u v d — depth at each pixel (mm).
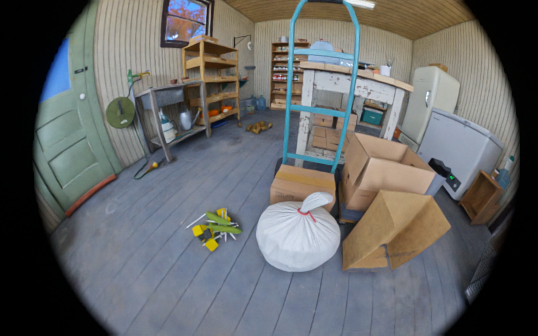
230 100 2815
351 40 2226
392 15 1085
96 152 607
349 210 610
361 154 537
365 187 507
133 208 612
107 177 720
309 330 233
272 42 2834
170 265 401
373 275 393
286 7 1823
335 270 457
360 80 650
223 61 1666
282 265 407
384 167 446
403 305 204
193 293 324
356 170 546
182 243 522
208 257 492
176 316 207
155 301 222
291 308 323
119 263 274
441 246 358
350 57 437
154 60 993
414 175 405
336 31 2226
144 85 1007
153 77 1083
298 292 384
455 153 677
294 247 348
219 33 1787
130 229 475
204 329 199
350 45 2305
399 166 420
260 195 889
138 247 408
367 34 1985
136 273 287
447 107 933
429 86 1029
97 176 625
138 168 1020
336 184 782
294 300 354
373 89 644
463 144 558
